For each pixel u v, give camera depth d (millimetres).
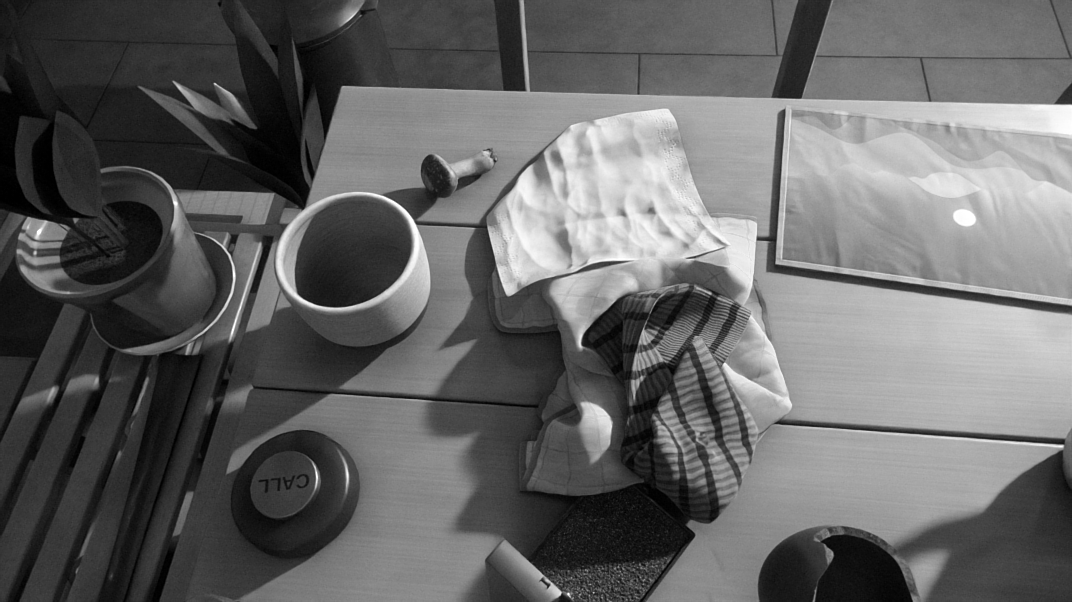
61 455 731
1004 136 541
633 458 407
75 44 1689
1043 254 492
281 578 421
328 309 407
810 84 1512
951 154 536
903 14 1593
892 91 1490
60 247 708
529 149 565
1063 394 449
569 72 1566
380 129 583
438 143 572
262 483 418
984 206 513
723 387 423
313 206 442
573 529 413
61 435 741
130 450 729
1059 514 416
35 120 515
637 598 394
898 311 481
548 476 428
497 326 488
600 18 1641
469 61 1598
